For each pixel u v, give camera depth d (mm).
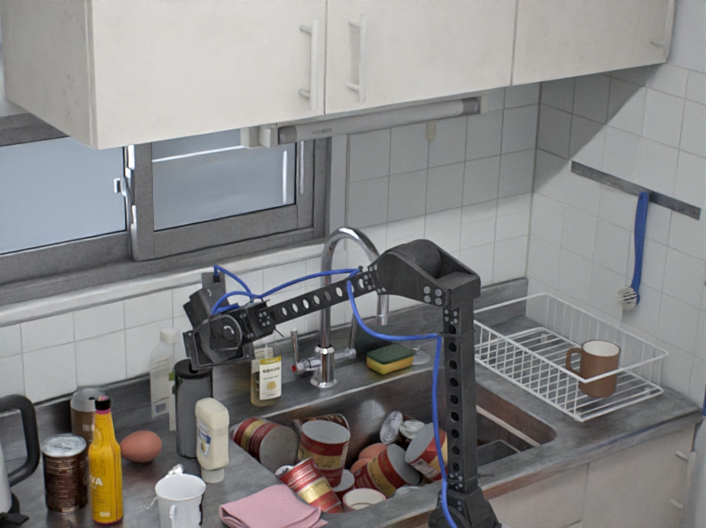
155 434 2525
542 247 3136
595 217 2974
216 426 2413
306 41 2200
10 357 2473
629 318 2946
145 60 2042
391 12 2281
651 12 2648
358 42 2261
